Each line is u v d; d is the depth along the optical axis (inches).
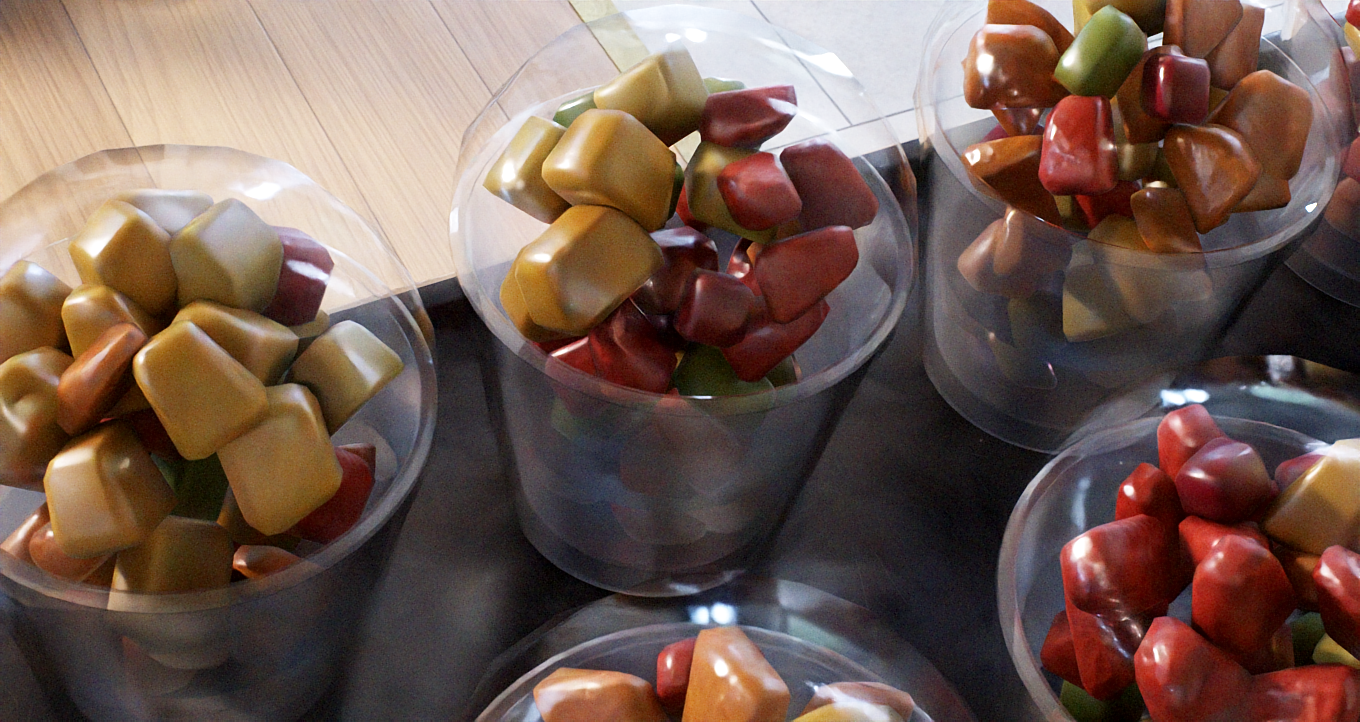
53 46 77.92
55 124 75.22
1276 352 21.19
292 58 78.85
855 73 81.66
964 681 18.18
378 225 73.58
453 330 20.01
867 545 19.04
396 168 75.55
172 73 77.62
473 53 80.10
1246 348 21.18
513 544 18.64
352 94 77.89
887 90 81.19
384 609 18.05
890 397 20.25
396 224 73.70
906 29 83.77
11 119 75.16
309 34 79.84
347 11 80.95
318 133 76.33
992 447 19.97
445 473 19.08
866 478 19.56
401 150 76.19
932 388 20.38
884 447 19.83
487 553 18.55
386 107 77.61
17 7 79.13
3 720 16.96
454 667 17.73
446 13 81.48
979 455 19.88
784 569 18.77
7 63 77.06
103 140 74.94
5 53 77.40
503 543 18.63
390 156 75.93
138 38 78.69
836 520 19.19
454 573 18.37
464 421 19.51
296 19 80.34
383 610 18.04
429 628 17.97
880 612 18.57
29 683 17.21
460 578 18.34
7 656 17.36
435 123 77.32
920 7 84.78
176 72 77.68
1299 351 21.23
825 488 19.43
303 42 79.51
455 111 77.86
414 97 78.13
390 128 76.89
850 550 18.98
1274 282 21.86
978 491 19.59
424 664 17.72
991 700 18.08
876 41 83.08
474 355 20.04
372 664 17.67
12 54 77.40
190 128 75.81
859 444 19.82
